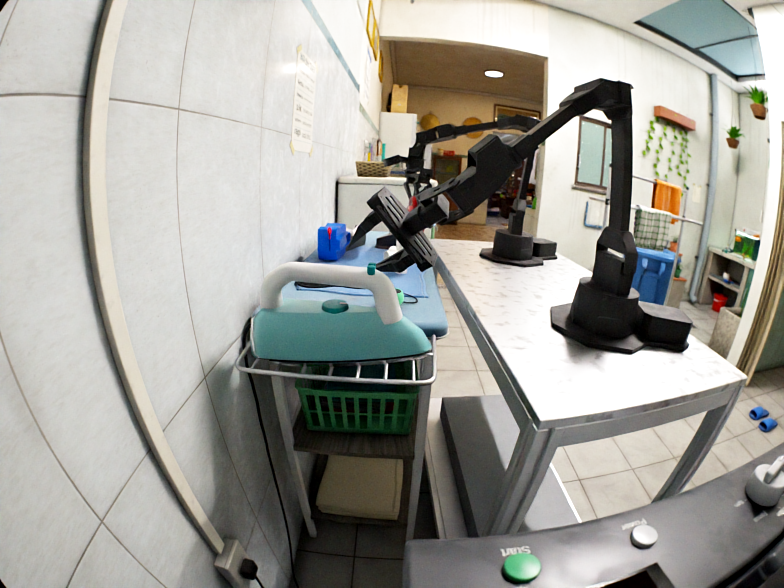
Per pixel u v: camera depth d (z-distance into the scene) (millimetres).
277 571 671
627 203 494
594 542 155
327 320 495
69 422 186
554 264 1039
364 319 507
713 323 2843
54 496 138
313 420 868
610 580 120
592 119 2832
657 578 109
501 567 147
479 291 749
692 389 384
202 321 469
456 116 6884
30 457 125
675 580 102
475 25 2511
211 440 473
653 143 2867
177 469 345
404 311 672
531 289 784
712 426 437
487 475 968
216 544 399
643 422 382
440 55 4524
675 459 1196
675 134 2807
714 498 158
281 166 772
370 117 2705
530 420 380
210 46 356
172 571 279
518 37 2544
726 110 2608
